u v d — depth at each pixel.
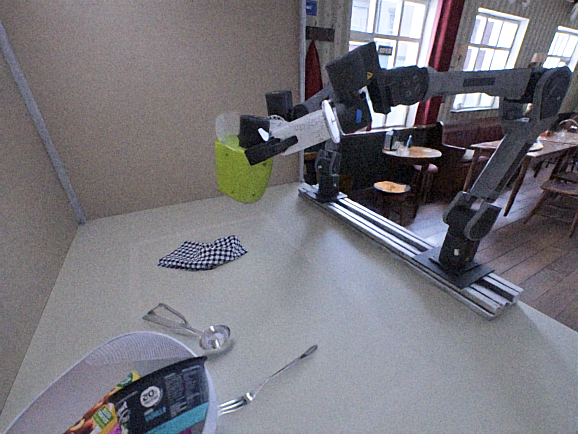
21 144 0.684
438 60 2.916
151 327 0.543
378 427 0.381
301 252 0.789
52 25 0.749
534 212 2.787
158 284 0.663
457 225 0.595
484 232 0.574
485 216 0.552
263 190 0.551
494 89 0.446
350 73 0.385
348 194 2.852
